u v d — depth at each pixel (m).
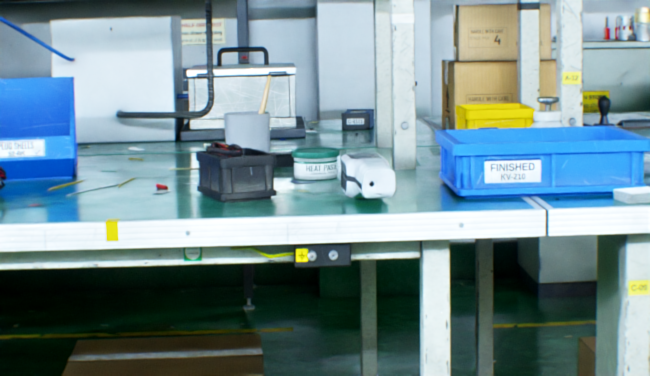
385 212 1.788
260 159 1.913
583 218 1.779
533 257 5.113
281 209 1.836
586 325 4.629
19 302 5.210
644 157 2.119
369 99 5.113
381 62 2.600
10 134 2.496
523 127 2.300
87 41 2.792
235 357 2.982
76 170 2.355
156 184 2.091
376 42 2.596
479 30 2.698
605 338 2.242
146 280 5.422
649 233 1.841
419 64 5.105
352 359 4.268
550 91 2.700
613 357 2.189
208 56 2.650
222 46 5.288
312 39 5.348
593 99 4.953
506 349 4.340
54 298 5.273
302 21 5.339
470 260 5.462
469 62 2.691
